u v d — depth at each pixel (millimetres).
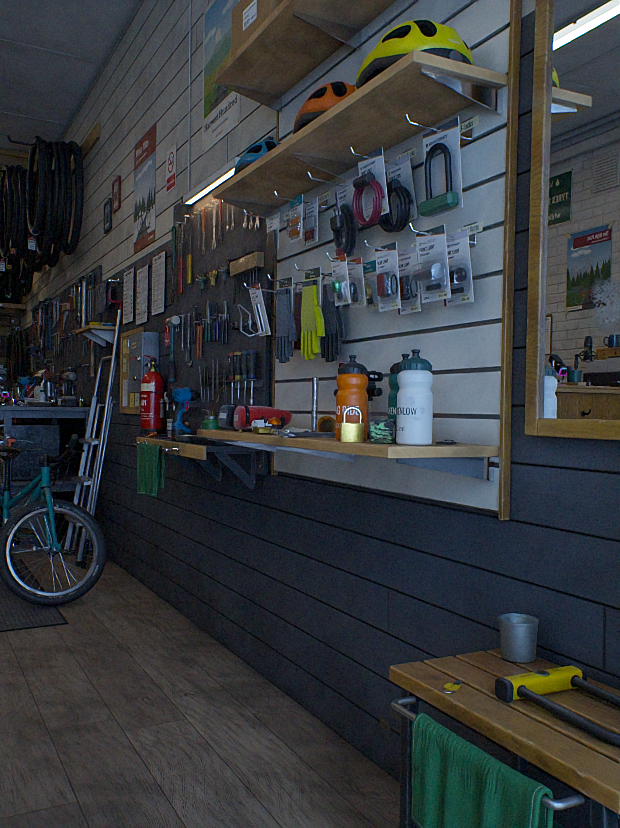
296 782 1954
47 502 3698
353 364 1752
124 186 4512
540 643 1529
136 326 4257
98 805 1834
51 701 2464
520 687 1274
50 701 2464
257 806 1836
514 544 1596
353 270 1988
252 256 2702
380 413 2037
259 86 2500
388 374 2005
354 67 2156
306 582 2420
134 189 4302
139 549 4152
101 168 5050
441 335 1789
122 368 4482
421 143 1870
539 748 1102
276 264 2597
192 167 3436
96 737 2202
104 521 4887
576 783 1041
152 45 4009
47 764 2038
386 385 1993
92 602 3695
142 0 4178
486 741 1669
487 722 1197
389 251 1800
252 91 2525
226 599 3021
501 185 1616
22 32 4609
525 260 1576
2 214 6425
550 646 1506
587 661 1425
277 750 2131
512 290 1600
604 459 1393
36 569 4421
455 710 1266
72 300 5729
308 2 1989
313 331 2099
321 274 2142
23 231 5849
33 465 4957
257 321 2484
